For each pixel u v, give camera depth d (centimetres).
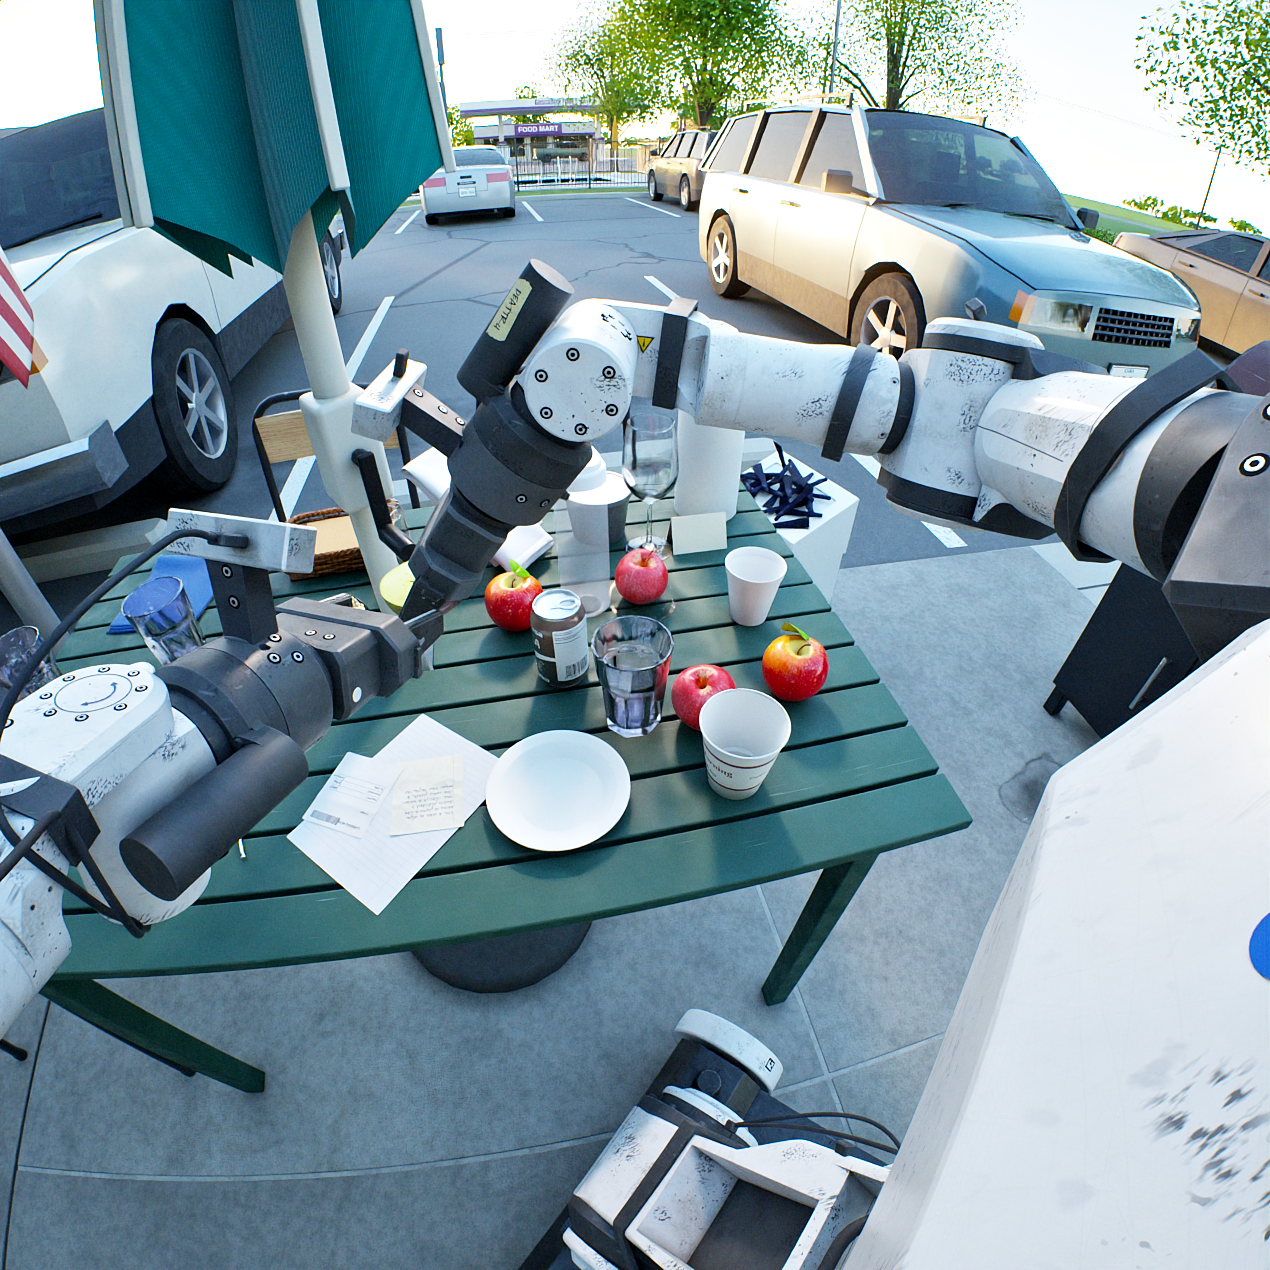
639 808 64.0
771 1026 110.5
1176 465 20.0
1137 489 22.1
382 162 42.9
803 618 86.8
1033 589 214.8
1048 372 30.8
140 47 27.4
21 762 18.5
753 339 38.2
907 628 197.9
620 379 35.1
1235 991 5.5
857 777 66.6
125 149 30.3
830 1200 32.6
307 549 31.0
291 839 60.0
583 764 67.9
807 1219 35.7
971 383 34.3
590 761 67.8
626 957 121.3
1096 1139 5.5
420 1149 92.9
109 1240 71.9
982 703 173.0
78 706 22.2
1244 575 13.8
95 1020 64.4
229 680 29.6
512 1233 83.5
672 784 66.2
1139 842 8.5
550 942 118.2
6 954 15.8
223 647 31.4
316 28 29.5
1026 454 30.1
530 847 58.8
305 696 33.5
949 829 61.8
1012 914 11.1
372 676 40.2
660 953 122.0
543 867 58.8
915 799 64.3
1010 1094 6.9
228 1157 87.5
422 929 53.7
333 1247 78.9
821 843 60.7
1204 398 20.2
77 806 18.8
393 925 53.9
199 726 27.9
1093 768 10.7
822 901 81.3
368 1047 105.7
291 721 32.3
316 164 35.6
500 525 46.3
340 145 34.4
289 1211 82.3
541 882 57.6
